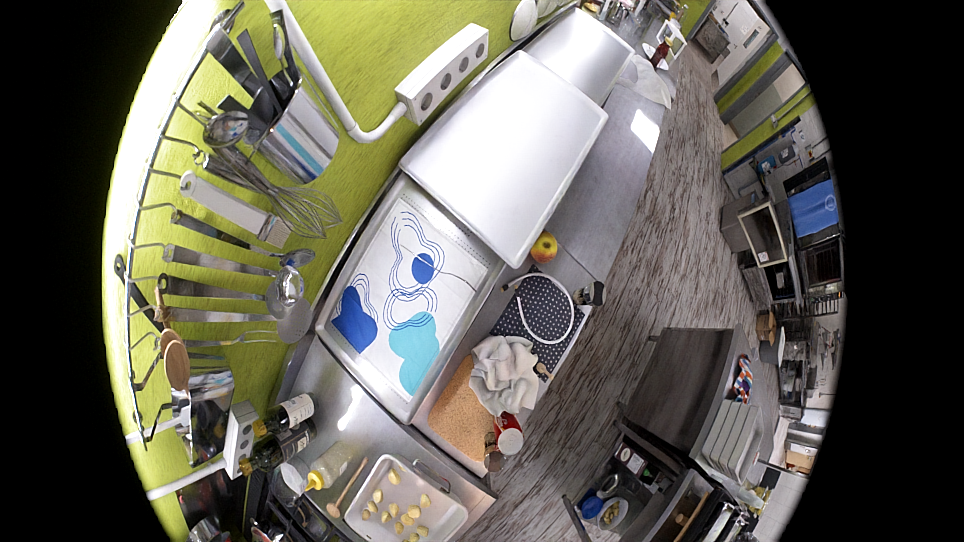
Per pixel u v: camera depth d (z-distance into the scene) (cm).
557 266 63.6
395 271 53.3
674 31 64.7
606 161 67.1
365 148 43.2
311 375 55.6
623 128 68.8
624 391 141.4
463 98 55.7
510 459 137.6
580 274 63.4
